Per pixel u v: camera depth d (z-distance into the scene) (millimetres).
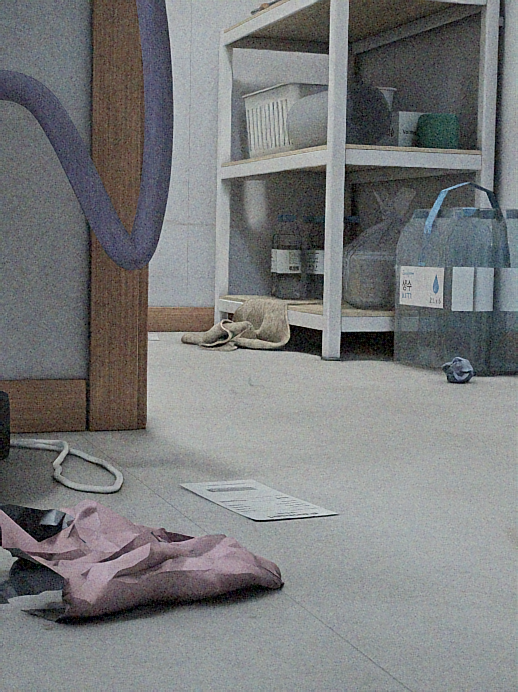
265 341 2850
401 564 952
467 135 2843
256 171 3040
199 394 1995
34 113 1137
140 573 808
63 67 1548
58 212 1560
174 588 827
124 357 1589
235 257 3438
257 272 3461
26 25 1530
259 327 3039
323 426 1669
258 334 2937
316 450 1473
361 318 2636
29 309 1558
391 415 1792
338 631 783
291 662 723
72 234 1568
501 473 1346
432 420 1748
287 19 3065
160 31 1173
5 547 798
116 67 1558
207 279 3418
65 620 795
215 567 832
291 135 2995
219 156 3316
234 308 3208
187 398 1941
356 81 3431
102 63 1552
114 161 1566
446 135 2713
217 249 3337
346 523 1088
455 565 952
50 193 1555
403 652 745
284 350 2858
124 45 1559
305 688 681
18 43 1529
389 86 3232
